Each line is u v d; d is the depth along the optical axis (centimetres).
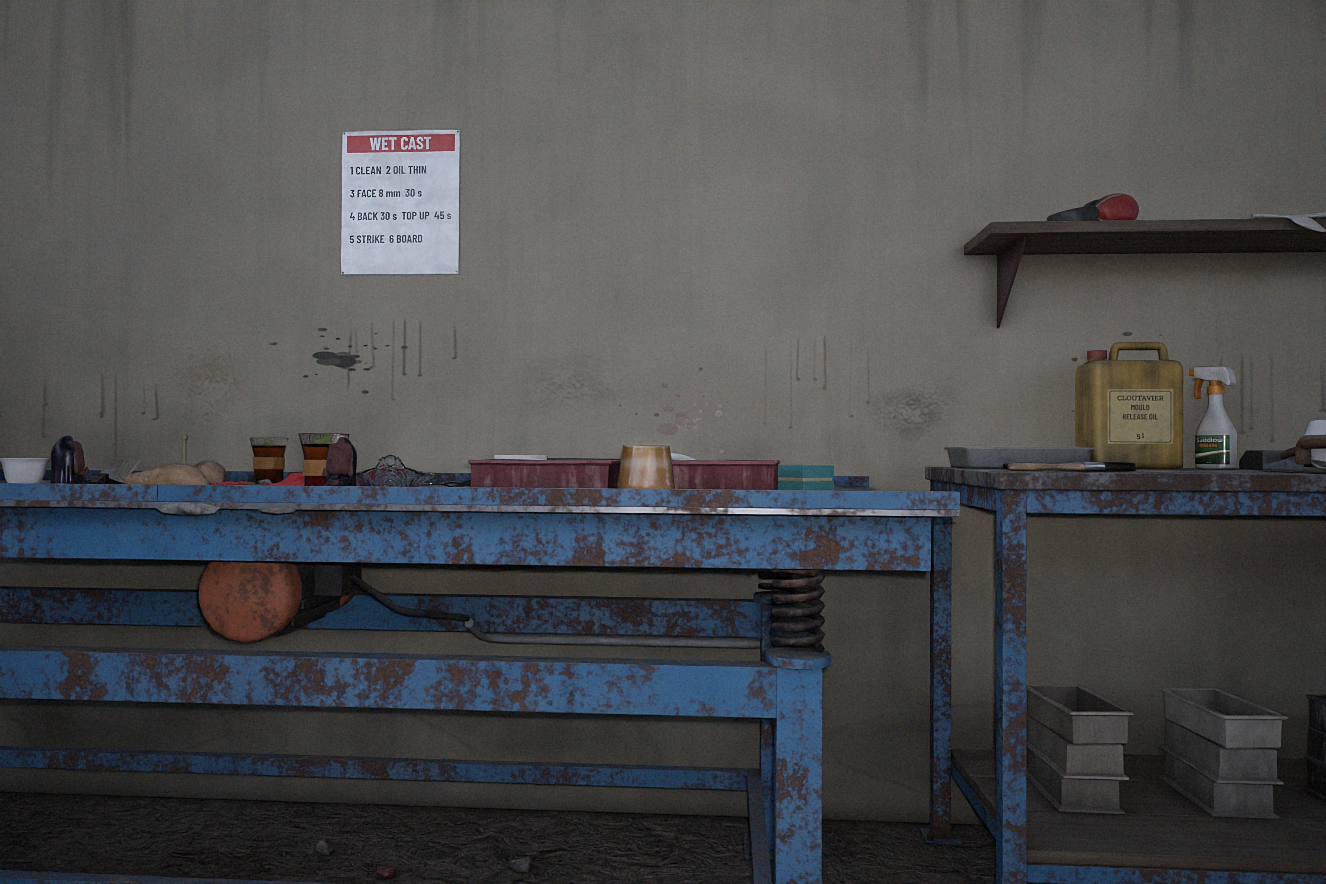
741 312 237.9
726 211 238.5
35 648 162.6
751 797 201.6
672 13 240.2
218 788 245.8
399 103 245.0
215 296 247.8
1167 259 230.6
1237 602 228.3
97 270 250.3
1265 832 176.7
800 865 150.6
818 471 195.9
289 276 246.4
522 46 242.9
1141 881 166.0
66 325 250.7
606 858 211.8
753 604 217.5
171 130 249.3
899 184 235.5
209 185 248.4
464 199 243.4
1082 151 232.4
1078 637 230.8
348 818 233.8
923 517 150.5
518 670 154.5
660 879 201.5
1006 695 167.6
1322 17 228.8
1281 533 227.8
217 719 246.1
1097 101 232.3
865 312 235.6
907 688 233.6
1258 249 225.3
